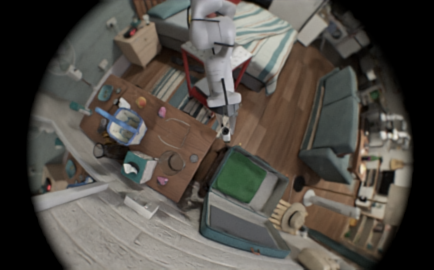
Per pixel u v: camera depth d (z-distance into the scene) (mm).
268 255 459
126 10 582
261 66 1001
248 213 803
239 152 937
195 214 606
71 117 505
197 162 609
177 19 876
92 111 510
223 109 360
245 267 335
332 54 2132
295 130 1649
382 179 1433
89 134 506
